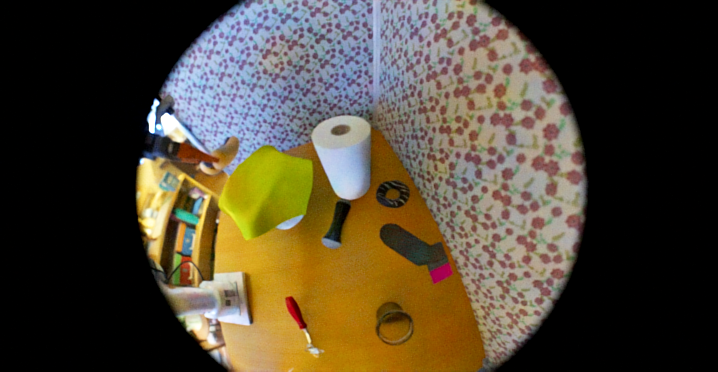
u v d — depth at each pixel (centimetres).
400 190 42.3
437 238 36.0
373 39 29.4
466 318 21.9
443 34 12.3
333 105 49.2
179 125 21.1
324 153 26.1
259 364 13.8
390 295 28.8
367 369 17.0
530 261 10.0
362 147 26.6
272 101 38.0
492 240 18.4
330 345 21.3
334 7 17.6
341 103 49.5
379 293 29.3
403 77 29.7
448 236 33.3
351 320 25.6
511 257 13.9
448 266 31.1
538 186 9.1
